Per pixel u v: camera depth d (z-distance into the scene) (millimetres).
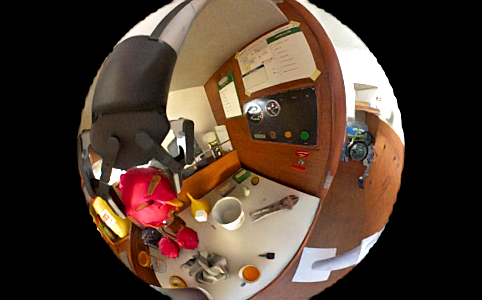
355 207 527
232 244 252
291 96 238
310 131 245
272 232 264
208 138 567
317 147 246
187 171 478
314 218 237
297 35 123
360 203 507
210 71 430
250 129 440
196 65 320
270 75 274
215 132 746
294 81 232
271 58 232
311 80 193
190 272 121
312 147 260
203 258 178
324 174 280
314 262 312
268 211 339
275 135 350
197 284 89
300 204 326
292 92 229
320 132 221
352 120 1587
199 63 313
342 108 157
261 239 250
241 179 554
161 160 72
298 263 396
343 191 824
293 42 149
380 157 335
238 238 272
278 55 210
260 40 206
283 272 113
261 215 343
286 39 155
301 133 266
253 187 506
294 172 404
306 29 89
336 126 192
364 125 1100
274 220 306
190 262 157
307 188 378
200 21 87
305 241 179
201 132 671
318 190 324
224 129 594
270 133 363
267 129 368
